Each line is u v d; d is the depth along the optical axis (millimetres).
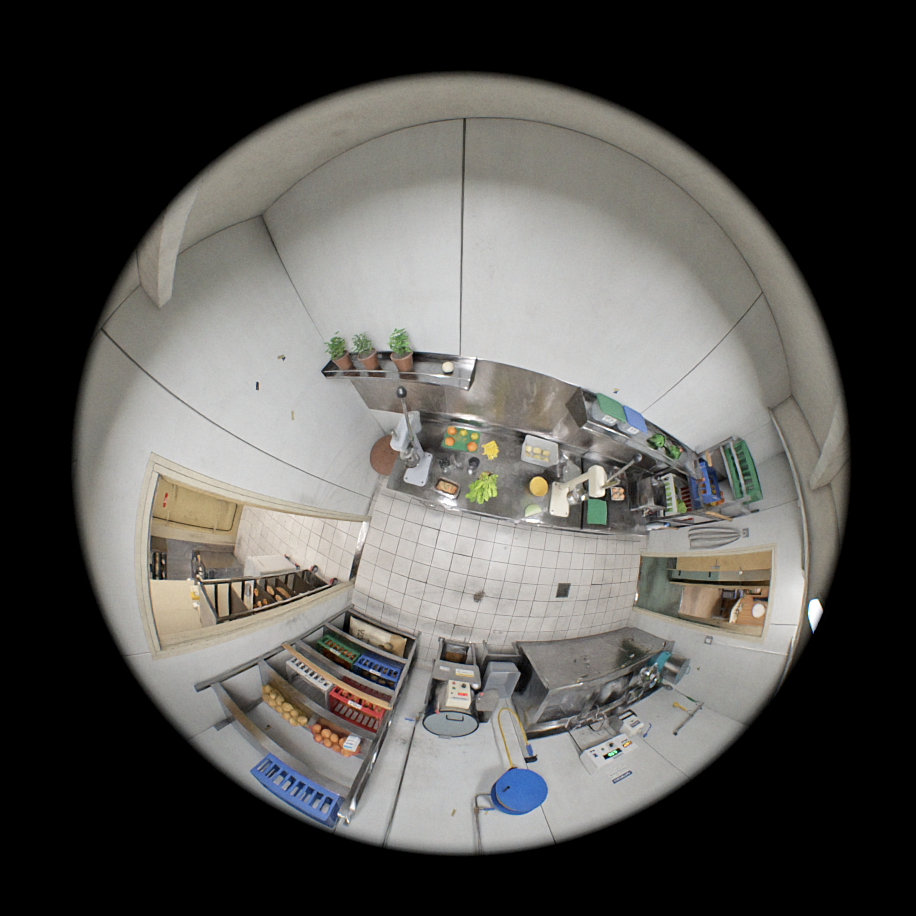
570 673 655
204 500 848
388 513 1896
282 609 580
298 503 817
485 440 1275
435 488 1075
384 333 674
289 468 726
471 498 1115
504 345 644
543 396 856
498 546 1785
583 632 1284
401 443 746
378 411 1425
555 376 710
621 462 1129
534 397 885
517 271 340
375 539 1774
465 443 1246
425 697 653
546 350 601
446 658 1202
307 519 1794
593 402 725
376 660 831
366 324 622
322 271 321
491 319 543
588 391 708
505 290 417
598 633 1239
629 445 637
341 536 1755
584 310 381
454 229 235
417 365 776
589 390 702
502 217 179
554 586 1582
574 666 733
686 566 1042
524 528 1858
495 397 975
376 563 1669
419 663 1180
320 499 1028
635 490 1038
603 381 618
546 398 862
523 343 607
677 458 587
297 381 644
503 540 1809
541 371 713
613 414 584
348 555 1675
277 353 458
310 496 924
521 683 796
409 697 658
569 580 1597
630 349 415
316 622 846
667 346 297
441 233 250
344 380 1018
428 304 520
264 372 430
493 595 1572
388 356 813
